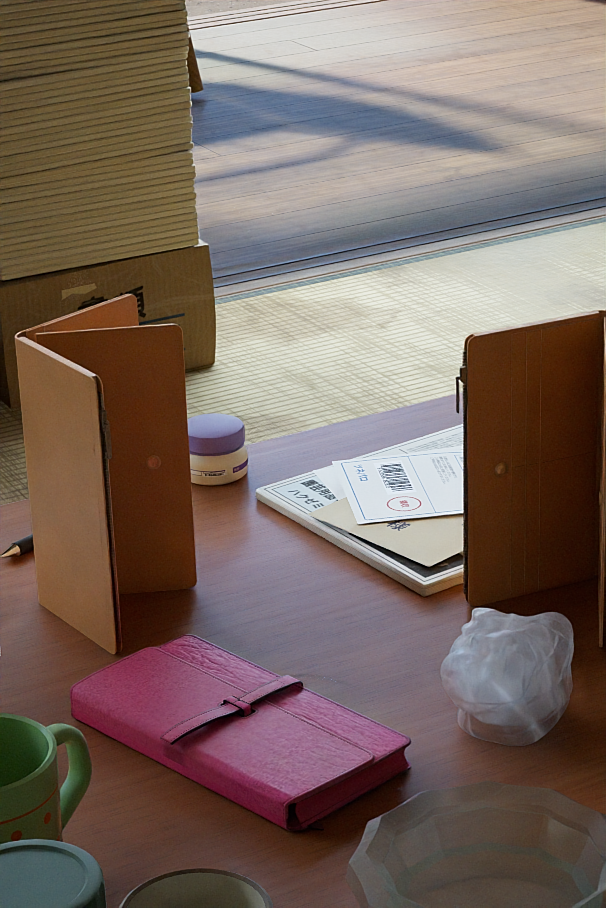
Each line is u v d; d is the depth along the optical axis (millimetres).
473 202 3570
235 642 1416
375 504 1569
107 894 1164
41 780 1105
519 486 1428
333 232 3449
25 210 2739
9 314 2765
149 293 2851
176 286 2867
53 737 1134
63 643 1422
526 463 1423
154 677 1330
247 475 1657
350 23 4809
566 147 3850
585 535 1462
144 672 1337
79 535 1399
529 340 1390
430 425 1734
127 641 1422
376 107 4143
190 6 5025
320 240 3414
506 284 3197
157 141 2794
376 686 1358
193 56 4212
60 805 1180
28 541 1544
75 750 1175
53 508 1419
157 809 1238
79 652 1410
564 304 3111
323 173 3751
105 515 1363
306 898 1155
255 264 3308
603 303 3109
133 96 2756
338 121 4060
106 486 1356
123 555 1472
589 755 1276
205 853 1196
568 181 3661
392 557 1501
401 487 1593
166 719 1285
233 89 4305
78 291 2799
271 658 1395
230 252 3374
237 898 1035
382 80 4332
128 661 1350
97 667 1391
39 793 1106
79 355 1413
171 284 2863
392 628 1426
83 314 1440
